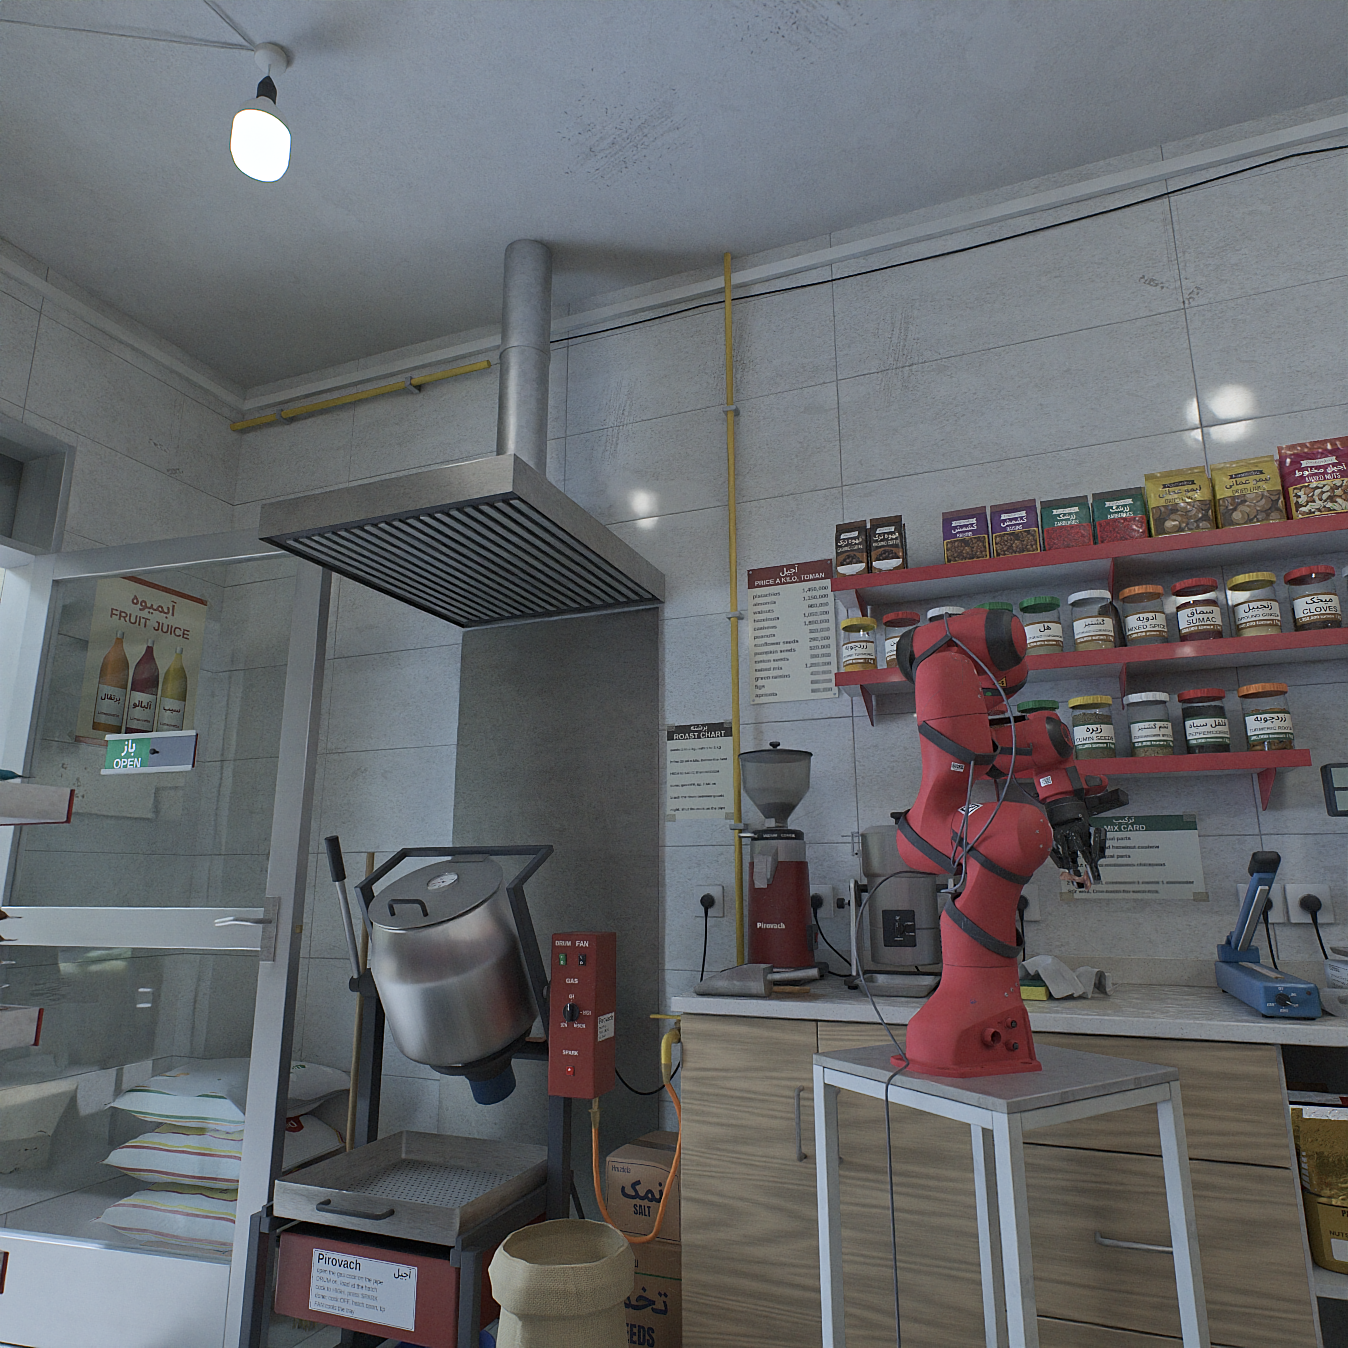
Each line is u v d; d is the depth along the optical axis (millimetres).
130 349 3134
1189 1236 1245
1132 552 2059
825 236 2753
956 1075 1243
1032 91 2257
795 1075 1752
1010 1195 1095
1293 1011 1504
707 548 2687
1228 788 2062
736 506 2679
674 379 2852
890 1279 1620
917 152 2445
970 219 2557
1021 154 2453
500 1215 1828
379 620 3103
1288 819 2006
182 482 3287
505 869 2709
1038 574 2211
